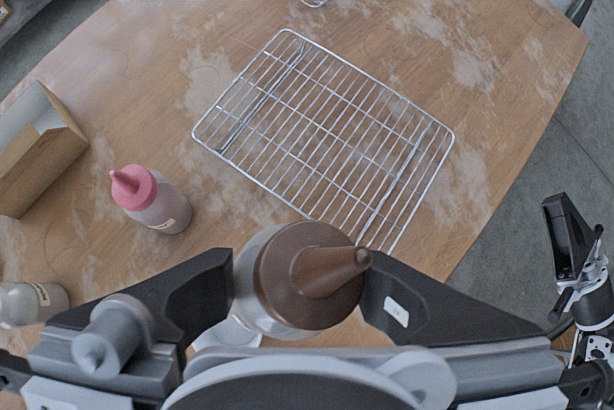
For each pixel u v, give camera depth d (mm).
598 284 281
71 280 431
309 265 120
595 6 1783
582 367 72
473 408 65
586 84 1603
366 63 515
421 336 84
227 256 145
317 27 527
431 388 55
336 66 511
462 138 495
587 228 309
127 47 510
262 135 451
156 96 492
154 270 439
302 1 505
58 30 1549
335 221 461
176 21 523
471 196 476
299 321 129
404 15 541
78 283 430
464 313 95
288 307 129
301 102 464
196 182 466
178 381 80
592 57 1658
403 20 538
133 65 503
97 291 430
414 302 112
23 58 1509
